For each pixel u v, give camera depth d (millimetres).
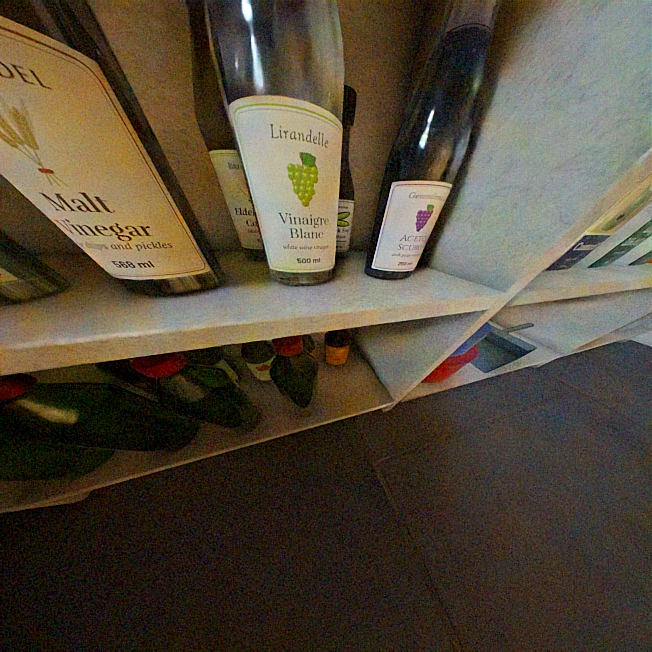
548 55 111
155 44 150
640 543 295
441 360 263
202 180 219
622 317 459
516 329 587
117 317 96
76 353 84
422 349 279
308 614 232
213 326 94
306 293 137
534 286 176
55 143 66
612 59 93
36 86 58
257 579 253
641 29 85
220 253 265
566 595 251
